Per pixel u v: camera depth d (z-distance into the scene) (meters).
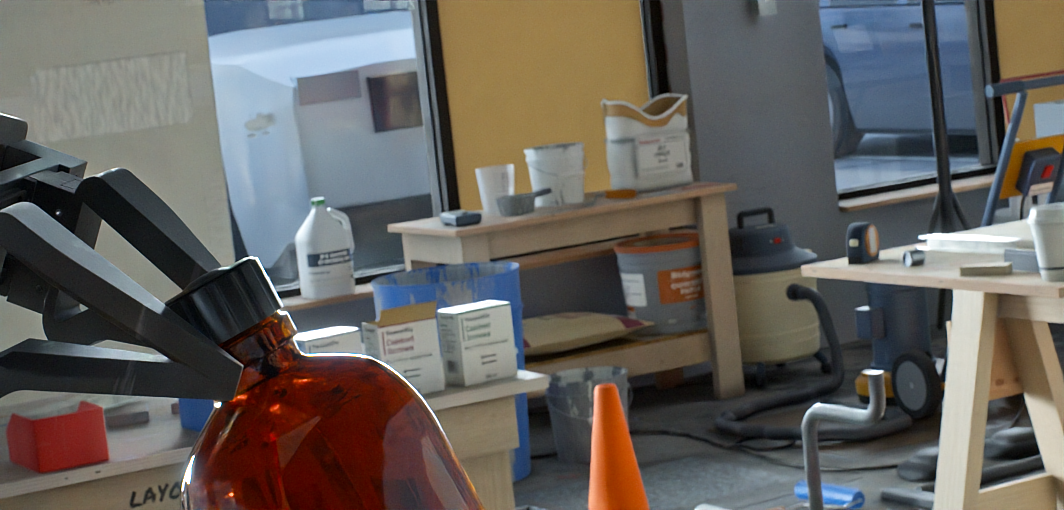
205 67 5.622
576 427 7.449
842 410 2.738
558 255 8.497
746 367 8.793
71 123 5.480
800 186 8.945
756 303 8.335
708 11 8.733
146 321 0.710
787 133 8.909
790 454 7.260
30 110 5.435
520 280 8.426
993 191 7.205
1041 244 4.501
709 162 8.760
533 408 8.466
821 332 9.013
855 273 4.945
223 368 0.718
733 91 8.795
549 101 8.655
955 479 5.110
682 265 8.209
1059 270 4.495
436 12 8.391
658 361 8.161
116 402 4.168
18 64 5.419
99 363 0.713
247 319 0.725
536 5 8.613
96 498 3.687
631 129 8.212
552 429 8.054
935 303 9.250
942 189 8.752
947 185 8.748
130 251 5.557
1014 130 7.099
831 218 9.014
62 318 0.783
